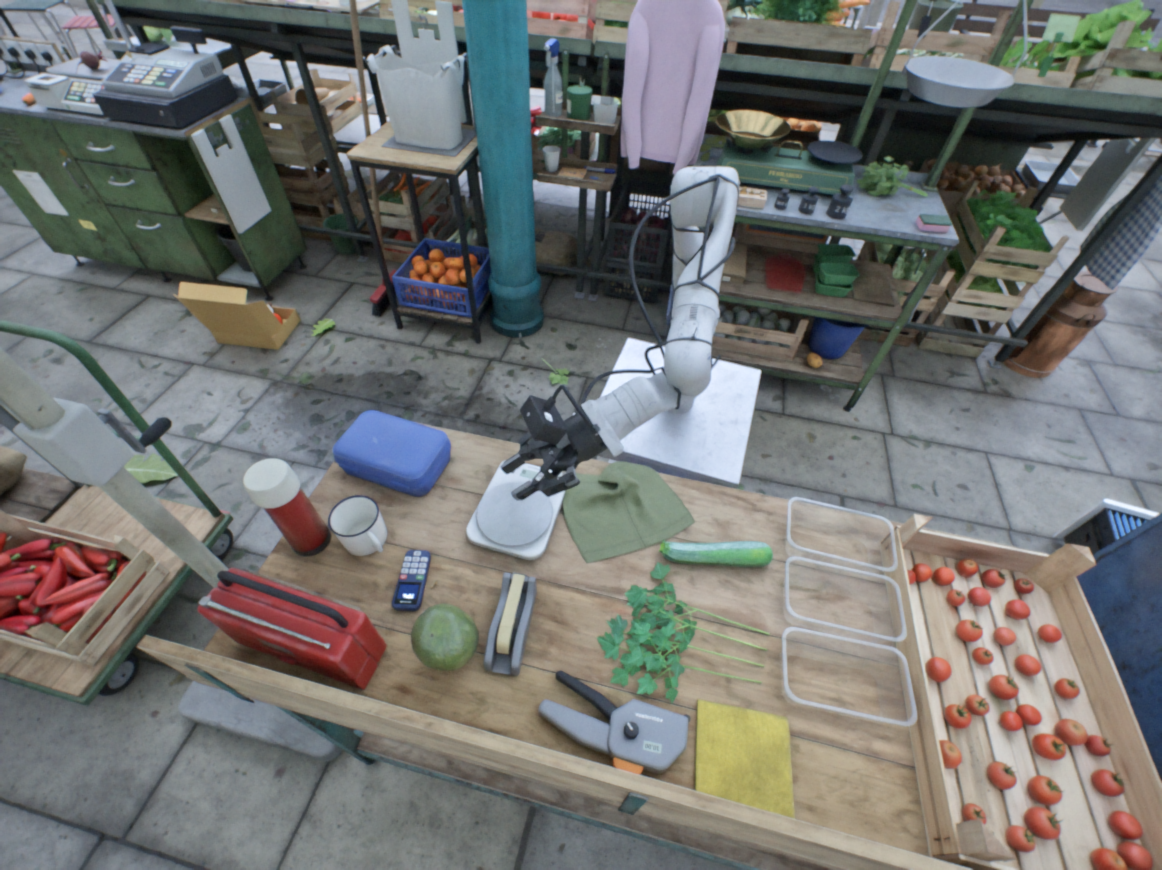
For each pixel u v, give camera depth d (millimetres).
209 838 1396
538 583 962
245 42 3023
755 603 949
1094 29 1832
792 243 2526
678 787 656
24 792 1449
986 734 822
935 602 955
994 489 2204
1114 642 924
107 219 2670
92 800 1442
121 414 2336
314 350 2642
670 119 2069
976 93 1545
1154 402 2569
